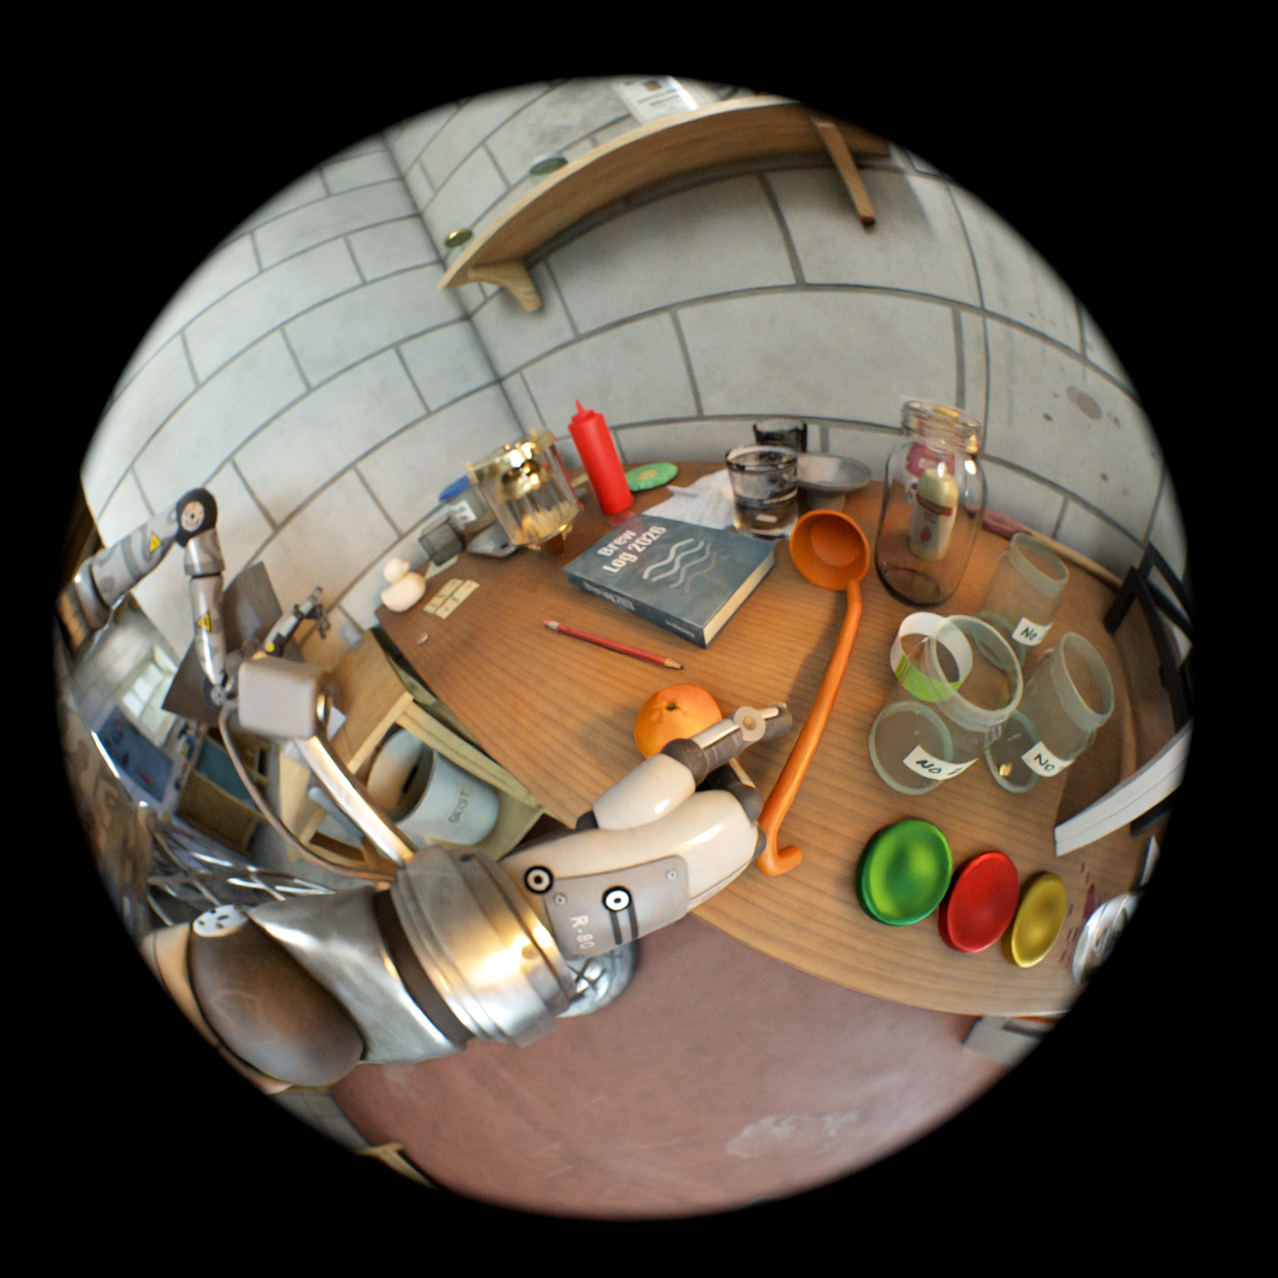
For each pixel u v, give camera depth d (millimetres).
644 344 441
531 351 556
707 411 498
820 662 238
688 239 228
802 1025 387
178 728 1077
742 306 301
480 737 296
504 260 313
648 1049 451
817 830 164
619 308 393
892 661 209
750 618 290
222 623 193
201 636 161
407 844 66
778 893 148
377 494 572
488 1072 389
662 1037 475
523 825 733
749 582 299
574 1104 301
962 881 91
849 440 382
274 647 268
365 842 360
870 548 297
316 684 58
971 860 96
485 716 312
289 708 52
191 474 177
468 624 435
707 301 321
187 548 120
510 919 55
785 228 150
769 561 314
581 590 397
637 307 379
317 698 59
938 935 83
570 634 351
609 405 598
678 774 100
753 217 153
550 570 454
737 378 414
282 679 51
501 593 458
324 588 540
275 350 207
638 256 285
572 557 458
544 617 385
